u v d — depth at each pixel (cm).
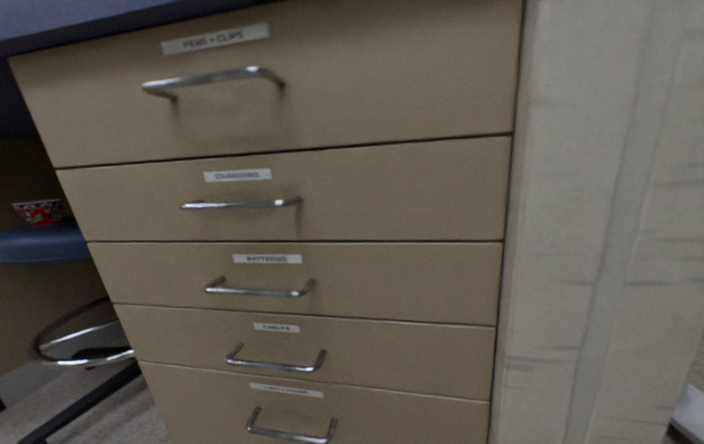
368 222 24.2
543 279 20.5
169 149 25.8
